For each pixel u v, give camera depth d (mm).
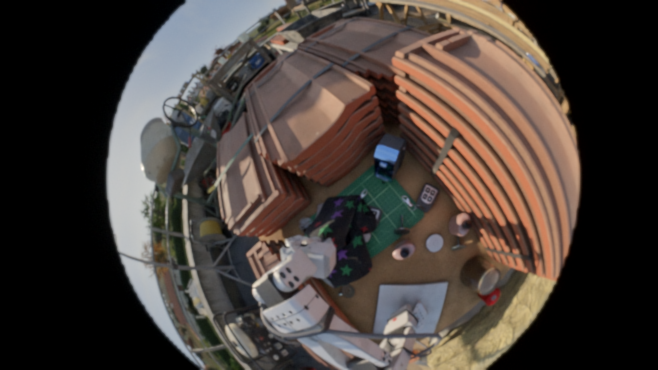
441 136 195
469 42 107
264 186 340
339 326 91
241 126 483
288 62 341
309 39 386
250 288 1091
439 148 222
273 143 284
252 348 438
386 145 284
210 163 1296
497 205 138
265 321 81
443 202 302
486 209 167
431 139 231
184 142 1386
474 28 963
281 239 424
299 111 279
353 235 321
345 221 299
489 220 166
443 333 243
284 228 430
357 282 318
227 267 924
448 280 242
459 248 247
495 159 106
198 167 1124
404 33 233
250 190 353
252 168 359
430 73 122
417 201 314
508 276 214
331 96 236
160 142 505
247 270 1158
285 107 300
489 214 162
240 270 1193
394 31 245
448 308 211
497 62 86
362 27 303
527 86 59
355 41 302
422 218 312
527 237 80
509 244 128
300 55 340
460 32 113
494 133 88
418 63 131
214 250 1232
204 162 1171
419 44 130
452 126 163
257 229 355
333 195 404
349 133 286
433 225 298
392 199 346
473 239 247
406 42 237
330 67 268
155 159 479
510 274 210
